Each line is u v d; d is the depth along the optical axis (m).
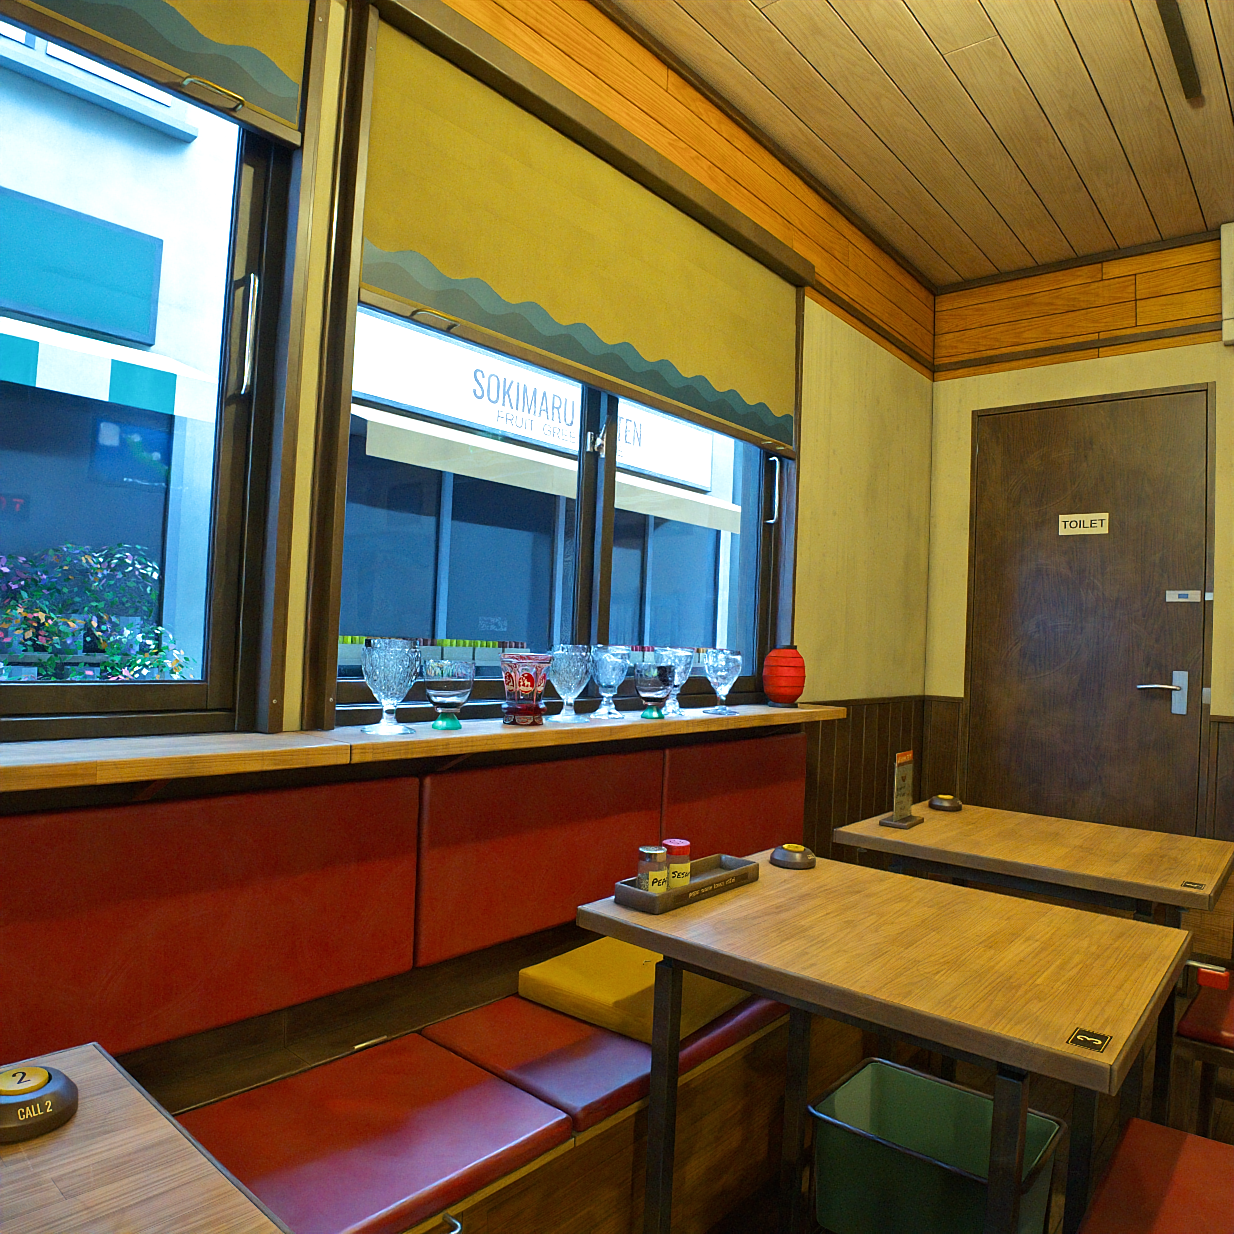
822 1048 1.763
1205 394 2.747
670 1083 1.212
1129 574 2.879
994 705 3.154
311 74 1.321
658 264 2.011
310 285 1.371
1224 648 2.688
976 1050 0.877
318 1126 1.112
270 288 1.342
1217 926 1.831
